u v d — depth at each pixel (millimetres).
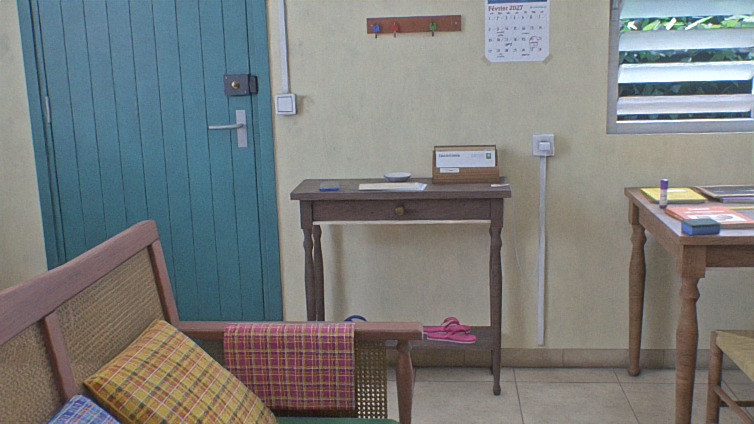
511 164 3225
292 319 3443
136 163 3366
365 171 3285
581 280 3295
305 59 3215
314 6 3170
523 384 3222
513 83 3161
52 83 3329
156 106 3309
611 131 3193
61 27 3278
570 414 2956
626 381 3220
